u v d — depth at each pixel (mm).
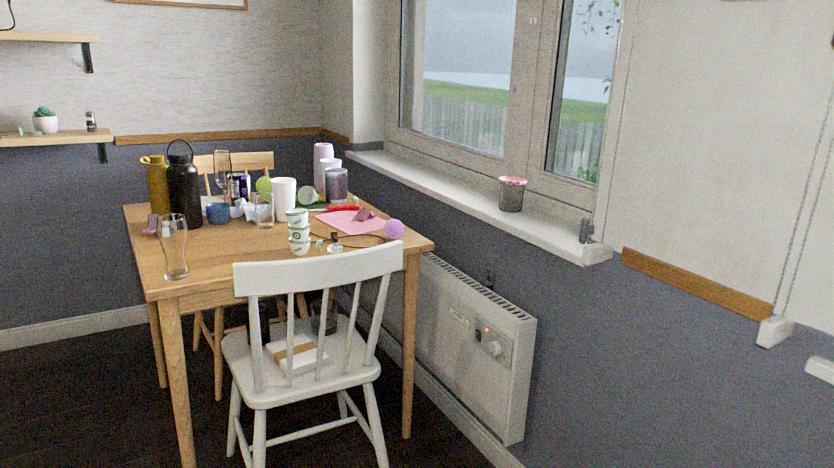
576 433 1461
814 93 872
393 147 2460
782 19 897
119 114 2313
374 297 2254
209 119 2500
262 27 2496
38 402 2035
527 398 1566
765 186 956
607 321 1312
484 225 1689
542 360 1540
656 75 1109
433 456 1841
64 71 2172
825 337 907
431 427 1980
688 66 1047
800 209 913
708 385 1105
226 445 1856
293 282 1215
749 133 967
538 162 1667
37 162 2218
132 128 2354
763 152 951
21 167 2196
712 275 1064
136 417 1975
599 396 1369
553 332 1484
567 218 1589
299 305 2192
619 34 1171
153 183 1663
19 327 2359
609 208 1260
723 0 956
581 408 1431
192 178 1654
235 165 2303
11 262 2277
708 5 998
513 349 1486
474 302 1636
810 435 949
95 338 2474
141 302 2593
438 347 1847
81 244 2389
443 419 2025
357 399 2120
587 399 1407
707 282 1065
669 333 1167
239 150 2610
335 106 2582
